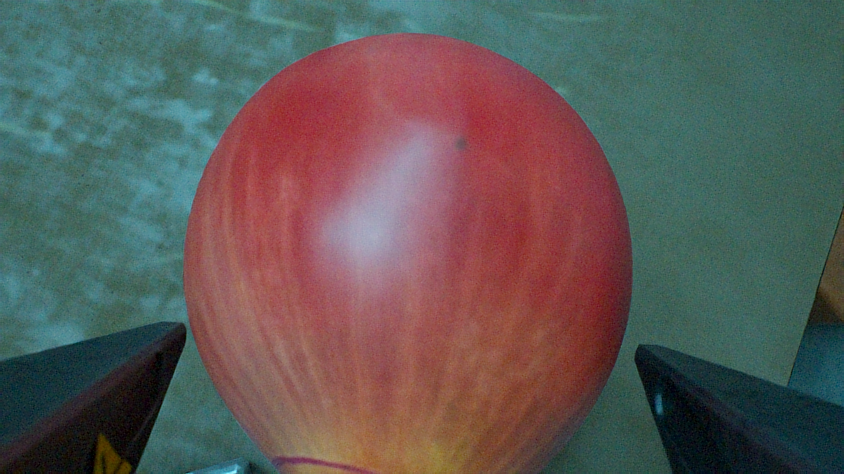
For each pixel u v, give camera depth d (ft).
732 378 0.297
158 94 0.661
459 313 0.256
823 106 0.718
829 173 0.708
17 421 0.206
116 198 0.644
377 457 0.260
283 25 0.681
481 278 0.258
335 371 0.258
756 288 0.684
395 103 0.278
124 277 0.634
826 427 0.241
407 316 0.254
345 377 0.257
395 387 0.256
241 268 0.271
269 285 0.264
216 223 0.285
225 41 0.674
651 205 0.687
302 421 0.267
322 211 0.260
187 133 0.658
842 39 0.730
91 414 0.237
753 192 0.698
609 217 0.299
